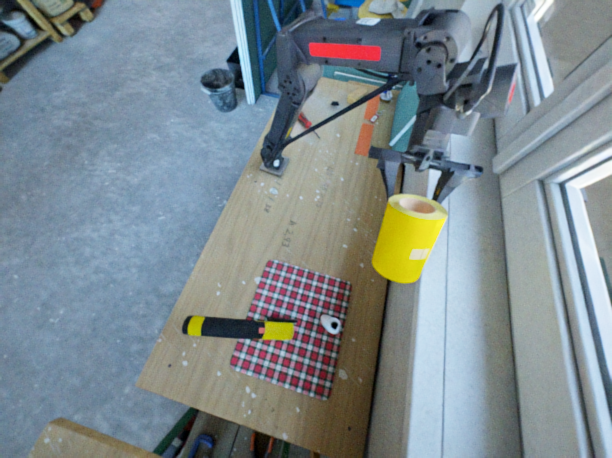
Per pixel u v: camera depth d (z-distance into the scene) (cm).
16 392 113.8
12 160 171.7
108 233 150.1
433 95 32.1
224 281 62.4
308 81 42.3
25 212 154.4
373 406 53.0
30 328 125.7
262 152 69.6
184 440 99.9
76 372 118.0
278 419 50.4
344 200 74.4
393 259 32.4
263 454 88.4
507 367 32.5
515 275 34.2
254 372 53.7
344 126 88.3
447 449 28.5
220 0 279.9
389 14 164.7
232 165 176.3
